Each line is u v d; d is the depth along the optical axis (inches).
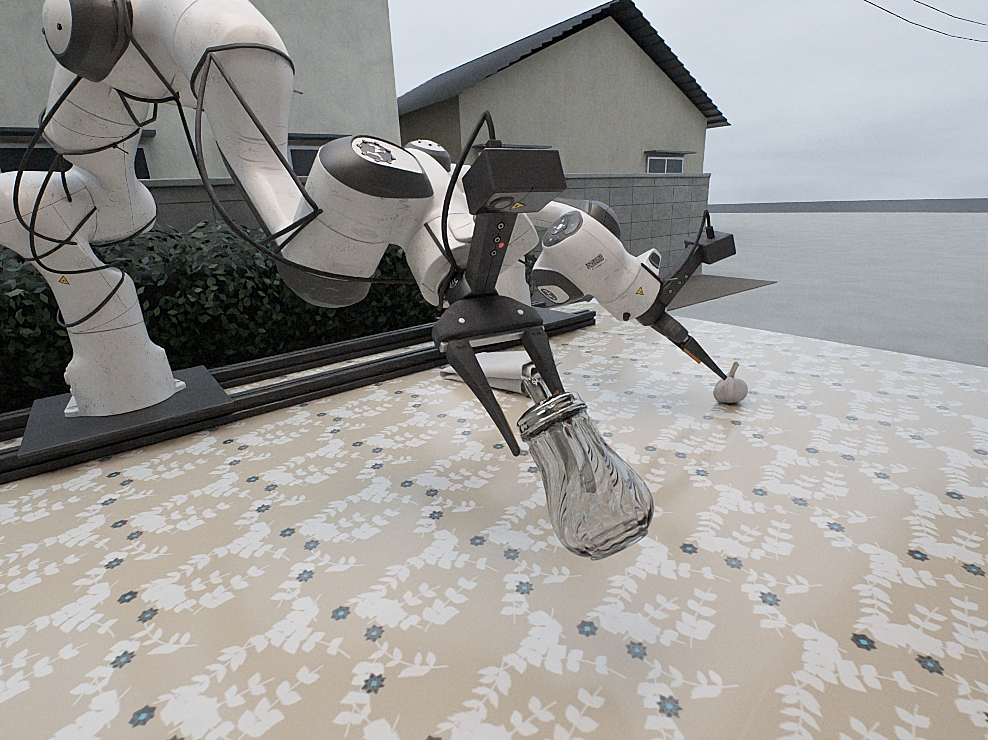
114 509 25.21
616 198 221.09
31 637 17.46
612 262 28.14
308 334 127.95
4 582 20.25
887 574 18.54
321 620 17.81
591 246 27.68
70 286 30.17
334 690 15.15
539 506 23.92
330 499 25.30
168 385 35.58
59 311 32.11
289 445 31.36
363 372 40.71
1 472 28.12
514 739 13.52
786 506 22.93
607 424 32.18
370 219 18.27
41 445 28.61
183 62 20.27
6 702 15.03
